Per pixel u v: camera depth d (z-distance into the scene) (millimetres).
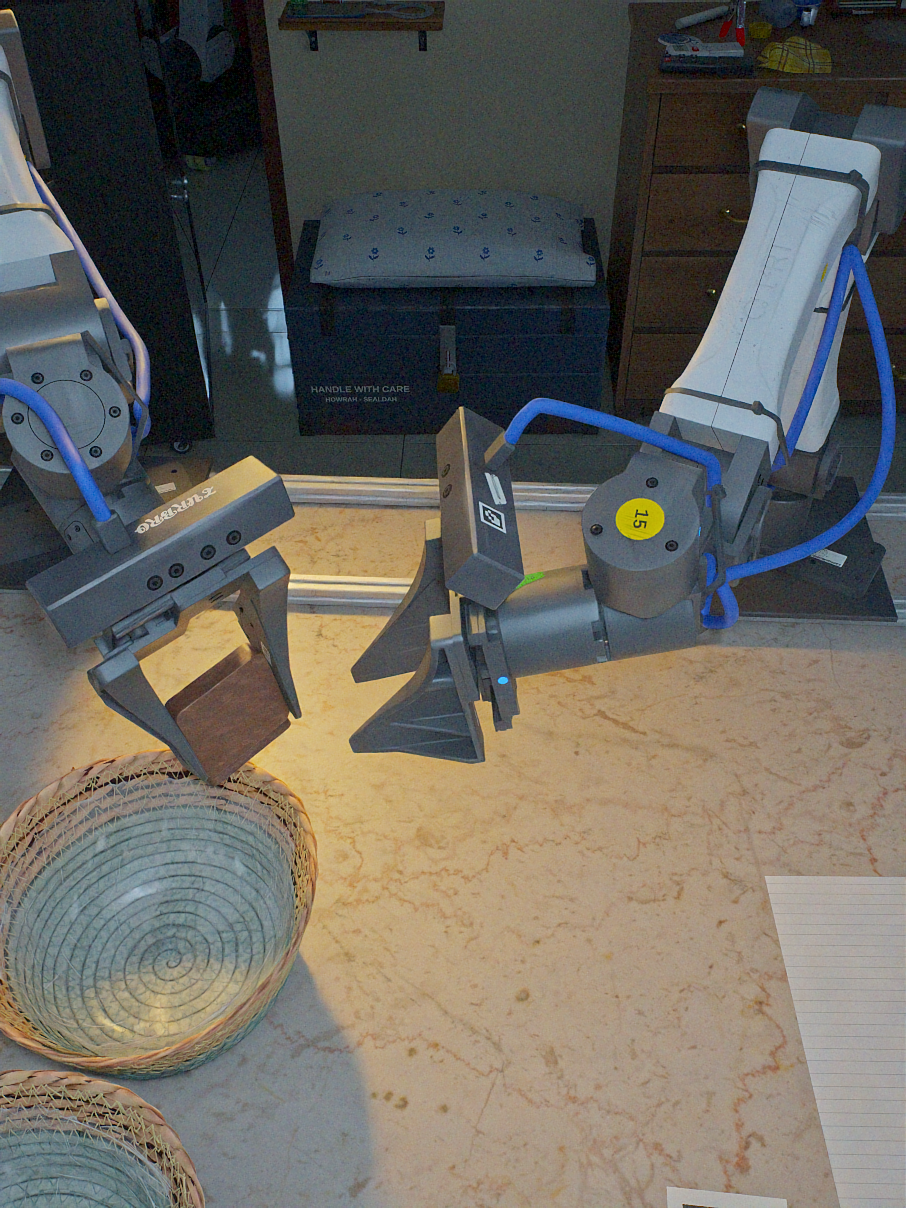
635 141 2314
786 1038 723
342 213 2528
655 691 935
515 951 768
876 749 889
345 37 2476
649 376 2541
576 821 843
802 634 980
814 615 961
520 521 1095
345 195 2723
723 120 2146
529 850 825
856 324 2435
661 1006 739
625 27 2443
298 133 2624
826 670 950
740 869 812
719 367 633
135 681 579
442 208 2482
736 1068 709
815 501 1070
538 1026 730
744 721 911
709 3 2380
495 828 839
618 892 799
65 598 498
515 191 2566
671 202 2259
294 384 2811
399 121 2597
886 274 2353
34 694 941
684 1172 666
